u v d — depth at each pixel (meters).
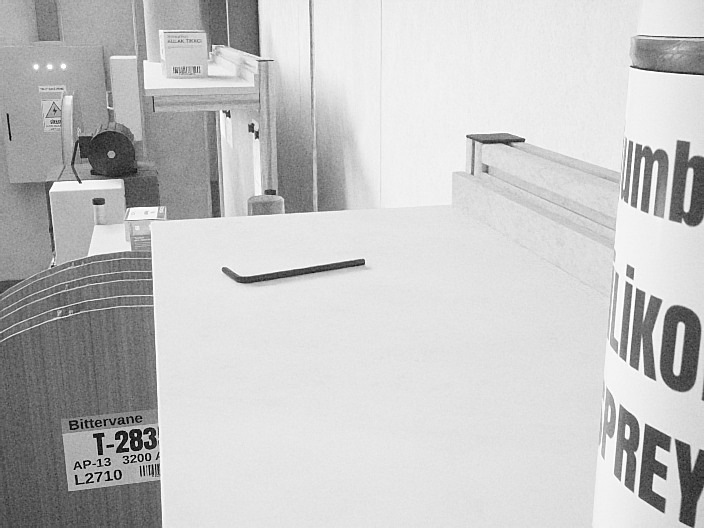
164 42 2.418
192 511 0.296
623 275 0.152
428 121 1.497
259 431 0.352
